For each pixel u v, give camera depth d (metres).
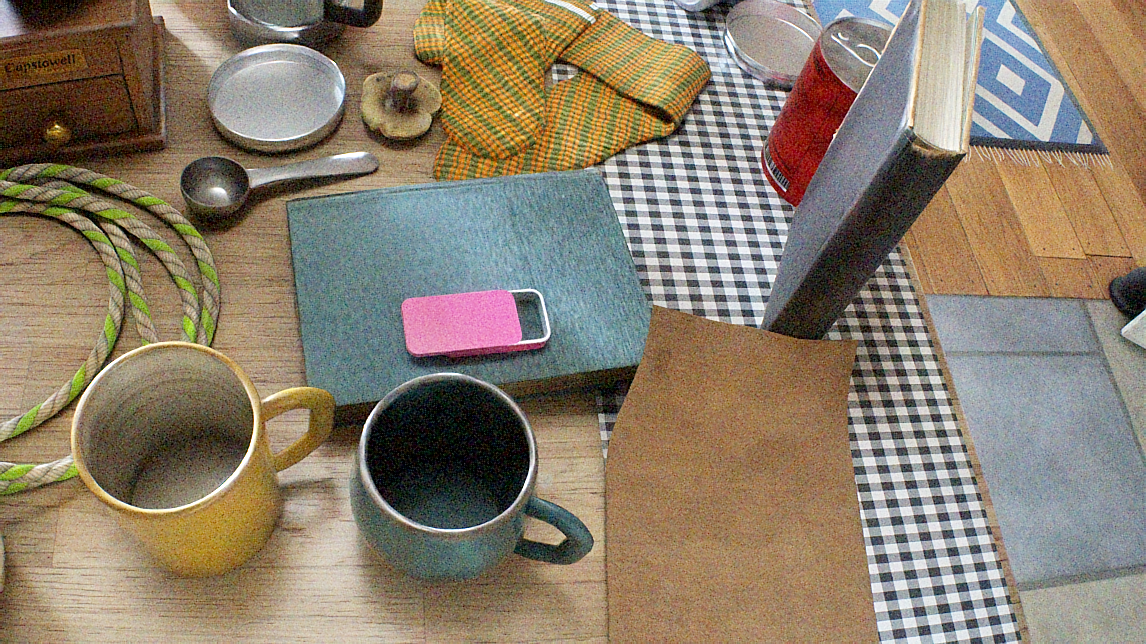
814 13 0.747
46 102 0.496
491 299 0.477
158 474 0.439
